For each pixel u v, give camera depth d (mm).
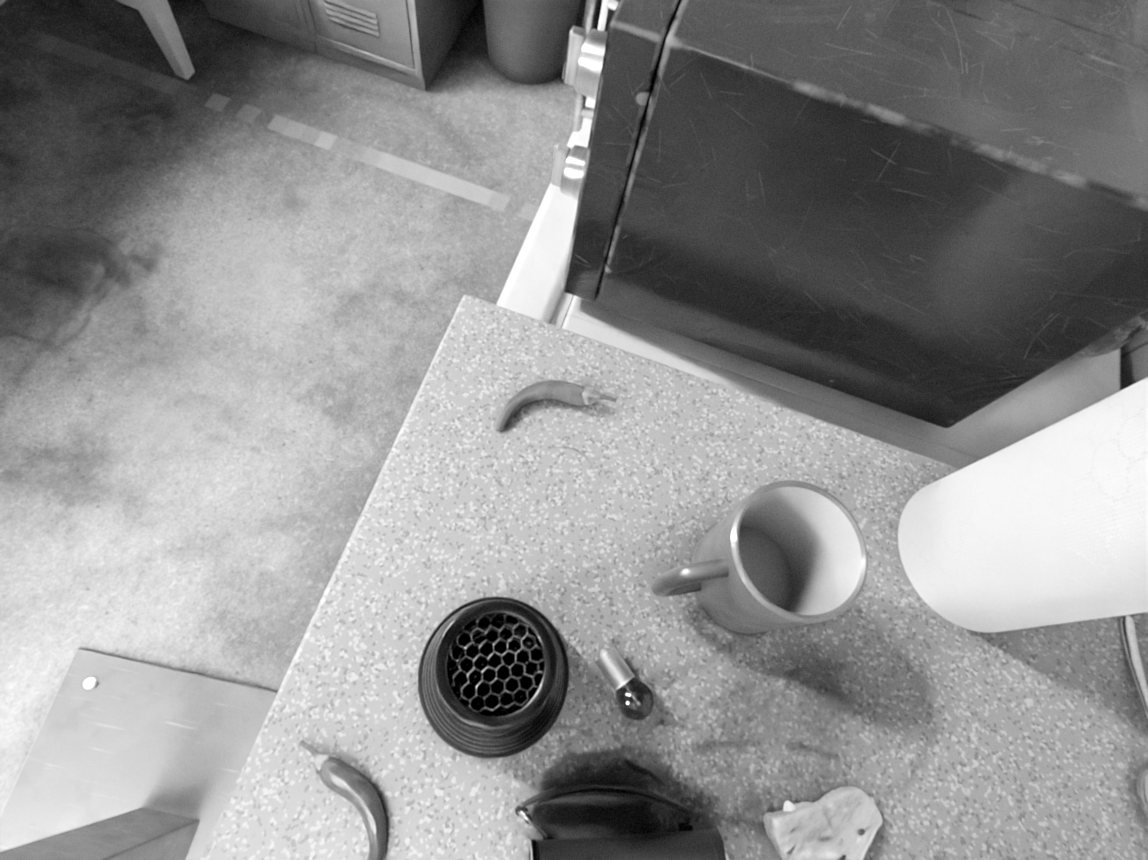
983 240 395
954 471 516
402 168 1681
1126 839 433
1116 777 447
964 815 427
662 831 404
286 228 1580
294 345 1474
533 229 632
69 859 819
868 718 442
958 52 370
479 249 1620
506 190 1693
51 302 1445
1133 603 349
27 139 1587
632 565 461
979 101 357
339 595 432
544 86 1836
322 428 1412
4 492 1293
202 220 1562
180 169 1606
